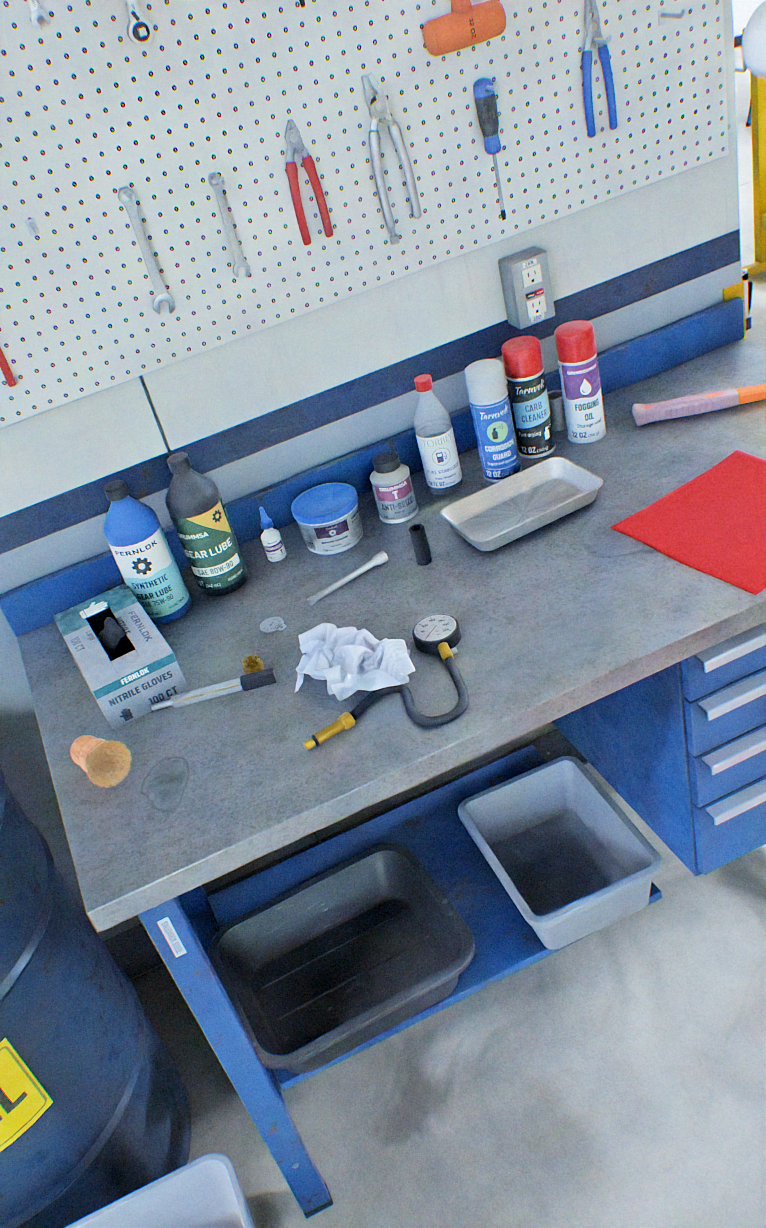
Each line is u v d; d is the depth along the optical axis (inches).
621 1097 75.95
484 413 71.72
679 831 71.17
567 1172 72.78
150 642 63.37
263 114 63.38
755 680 62.68
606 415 78.70
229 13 60.19
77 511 71.53
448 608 64.60
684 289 80.36
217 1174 63.67
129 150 61.71
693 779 66.08
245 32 60.94
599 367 79.65
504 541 67.45
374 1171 75.84
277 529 76.44
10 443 67.77
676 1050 77.72
